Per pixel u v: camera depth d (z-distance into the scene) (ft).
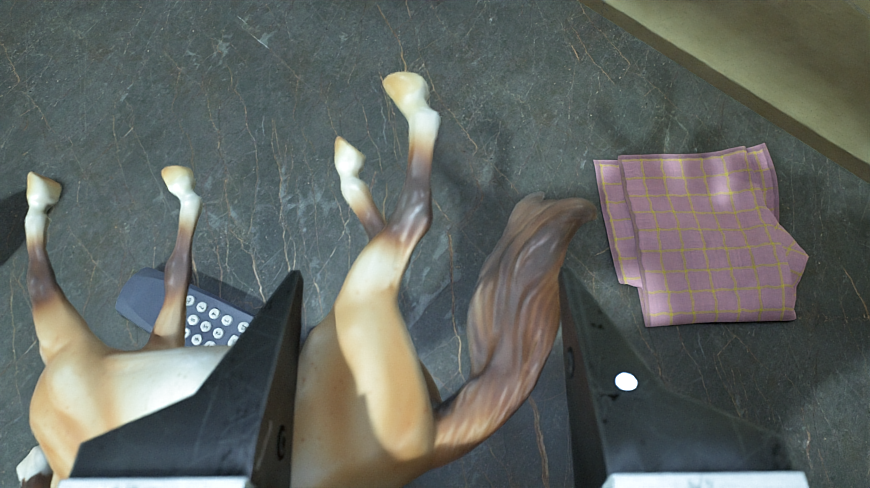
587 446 0.464
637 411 0.437
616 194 1.775
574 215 0.635
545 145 1.831
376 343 0.533
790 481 0.395
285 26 1.951
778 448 0.415
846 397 1.587
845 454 1.532
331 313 0.561
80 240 1.646
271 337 0.500
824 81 2.346
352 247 1.677
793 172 1.838
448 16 1.999
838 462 1.524
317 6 1.988
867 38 2.129
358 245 1.680
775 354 1.621
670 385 1.576
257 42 1.922
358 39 1.946
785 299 1.621
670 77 1.950
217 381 0.467
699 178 1.798
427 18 1.992
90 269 1.617
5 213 1.664
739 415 1.556
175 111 1.812
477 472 1.473
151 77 1.853
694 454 0.414
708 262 1.671
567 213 0.631
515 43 1.971
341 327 0.545
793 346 1.632
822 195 1.813
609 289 1.667
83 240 1.646
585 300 0.524
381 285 0.559
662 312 1.624
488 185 1.770
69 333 0.668
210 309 1.521
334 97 1.858
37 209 0.751
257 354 0.486
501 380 0.569
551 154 1.820
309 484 0.519
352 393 0.523
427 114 0.598
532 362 0.570
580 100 1.899
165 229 1.670
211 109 1.821
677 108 1.906
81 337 0.664
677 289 1.645
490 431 0.564
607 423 0.430
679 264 1.676
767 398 1.576
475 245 1.697
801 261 1.638
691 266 1.672
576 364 0.499
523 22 2.005
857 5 2.069
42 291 0.701
